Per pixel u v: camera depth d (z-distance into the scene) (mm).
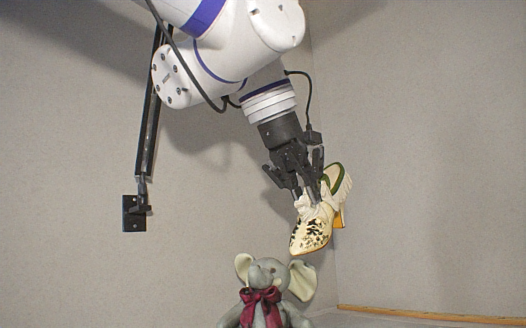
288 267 818
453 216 893
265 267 799
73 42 864
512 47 783
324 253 1199
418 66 1002
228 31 428
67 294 744
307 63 1351
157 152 939
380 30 1119
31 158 759
